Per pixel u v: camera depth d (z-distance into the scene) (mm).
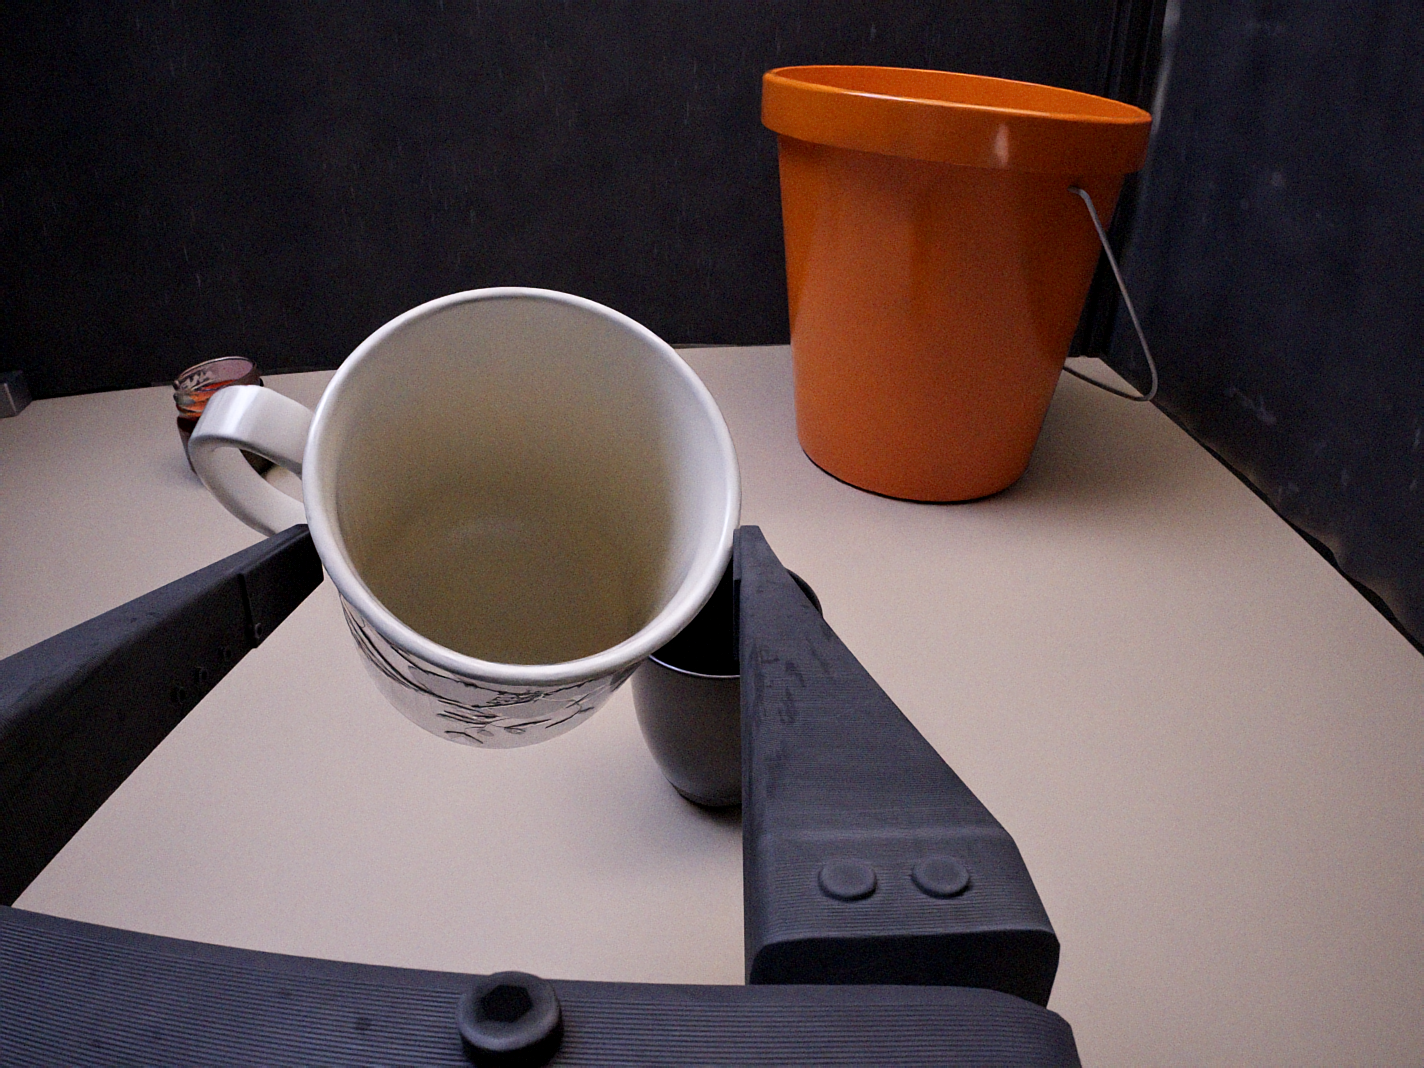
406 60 665
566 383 196
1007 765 419
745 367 812
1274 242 607
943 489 609
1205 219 688
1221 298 679
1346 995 303
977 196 472
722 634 411
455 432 210
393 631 139
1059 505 625
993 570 555
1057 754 424
